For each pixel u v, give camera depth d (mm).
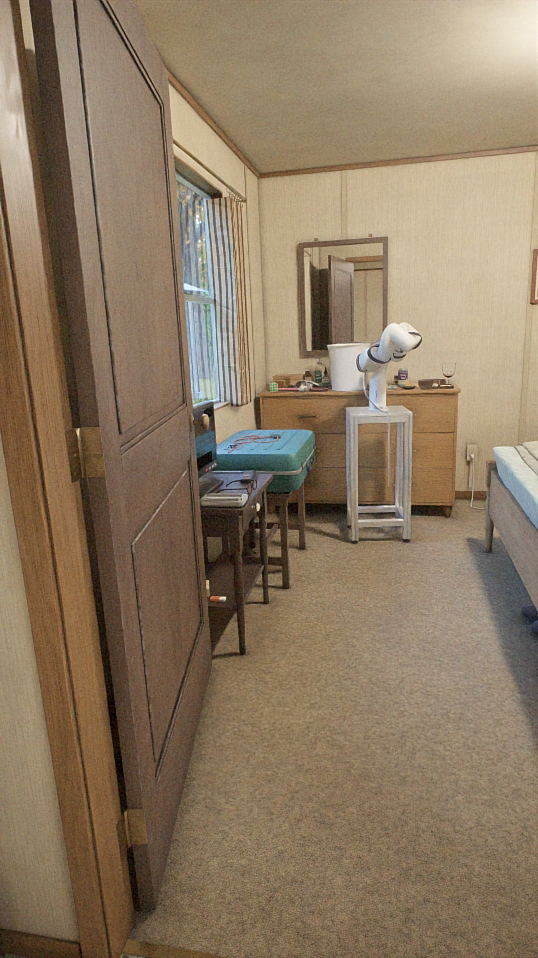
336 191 3953
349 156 3707
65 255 964
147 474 1358
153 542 1411
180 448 1771
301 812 1561
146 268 1434
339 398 3818
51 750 1061
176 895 1344
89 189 1019
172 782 1509
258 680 2161
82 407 1026
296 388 3960
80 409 1027
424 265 3957
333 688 2093
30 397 907
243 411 3711
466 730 1848
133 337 1292
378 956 1195
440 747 1779
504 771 1673
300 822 1529
